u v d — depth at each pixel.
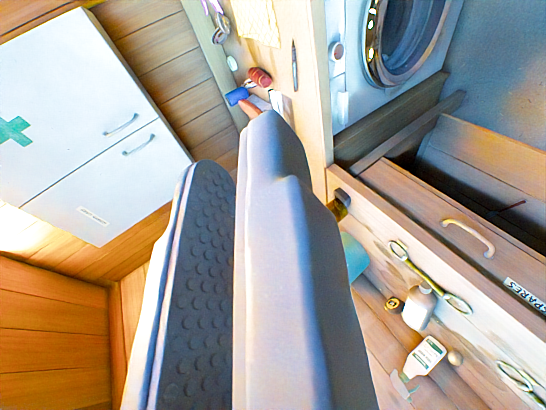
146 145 0.730
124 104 0.609
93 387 0.843
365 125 0.745
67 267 1.053
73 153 0.603
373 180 0.660
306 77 0.487
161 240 0.051
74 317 0.976
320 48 0.407
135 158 0.735
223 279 0.054
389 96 0.764
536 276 0.376
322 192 0.852
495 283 0.394
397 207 0.578
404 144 0.771
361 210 0.646
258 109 0.759
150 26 0.665
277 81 0.620
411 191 0.597
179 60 0.789
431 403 0.631
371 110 0.757
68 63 0.472
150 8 0.633
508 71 0.666
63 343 0.848
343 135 0.739
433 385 0.660
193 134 1.033
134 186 0.798
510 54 0.635
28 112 0.480
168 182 0.879
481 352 0.463
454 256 0.425
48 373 0.723
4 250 0.809
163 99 0.850
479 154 0.741
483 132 0.685
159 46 0.720
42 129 0.520
